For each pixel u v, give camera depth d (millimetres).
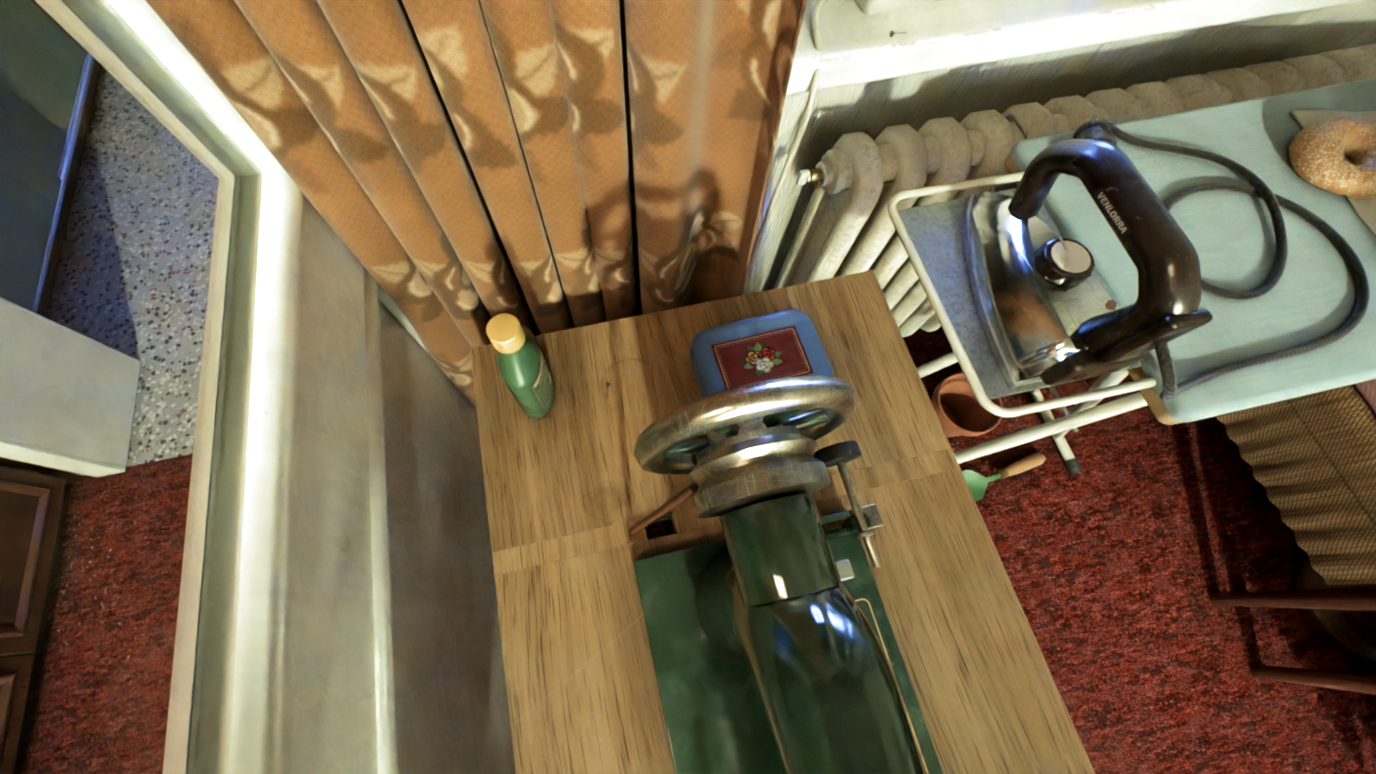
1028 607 1117
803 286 520
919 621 410
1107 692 1060
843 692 218
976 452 923
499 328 366
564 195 407
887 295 975
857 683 220
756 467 262
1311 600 955
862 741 211
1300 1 528
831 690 219
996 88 726
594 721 385
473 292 533
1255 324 462
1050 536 1170
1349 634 1074
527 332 408
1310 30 757
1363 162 505
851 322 506
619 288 543
